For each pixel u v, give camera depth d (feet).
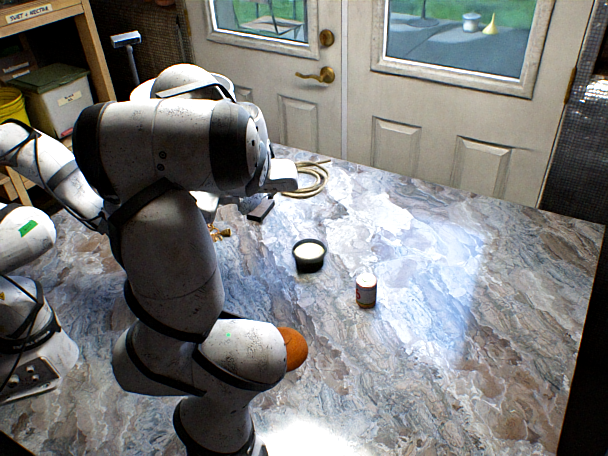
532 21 4.937
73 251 4.990
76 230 5.259
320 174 5.877
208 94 2.168
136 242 1.832
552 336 3.938
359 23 5.902
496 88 5.417
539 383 3.614
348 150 6.987
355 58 6.173
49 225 3.373
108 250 4.981
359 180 5.797
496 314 4.137
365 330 4.059
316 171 5.926
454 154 6.165
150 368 2.301
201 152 1.878
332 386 3.661
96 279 4.657
